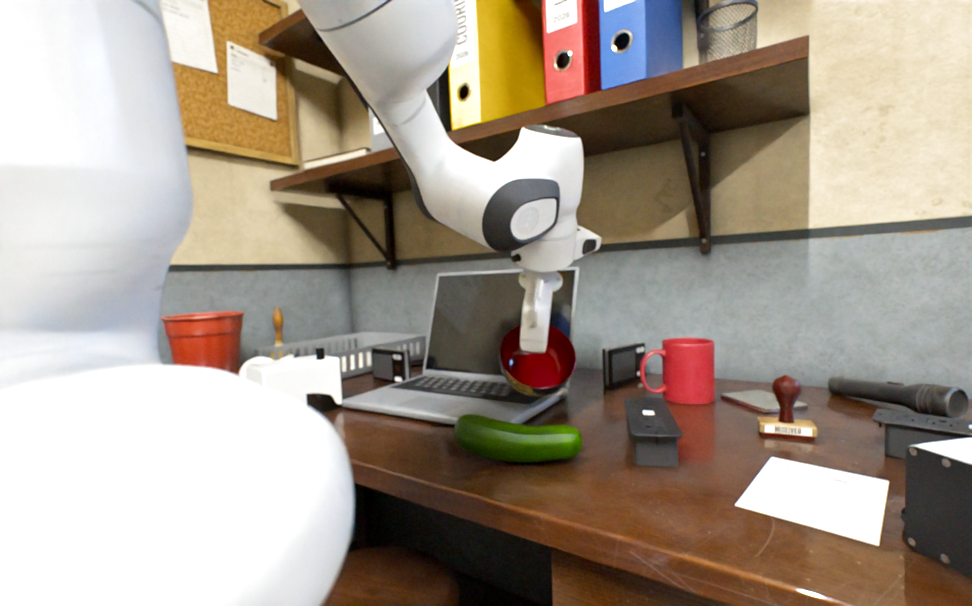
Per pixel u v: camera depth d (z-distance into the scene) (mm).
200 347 998
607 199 1028
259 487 142
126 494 126
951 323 735
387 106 451
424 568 829
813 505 423
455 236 1275
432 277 1334
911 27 733
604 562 397
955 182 720
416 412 728
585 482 492
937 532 339
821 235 817
